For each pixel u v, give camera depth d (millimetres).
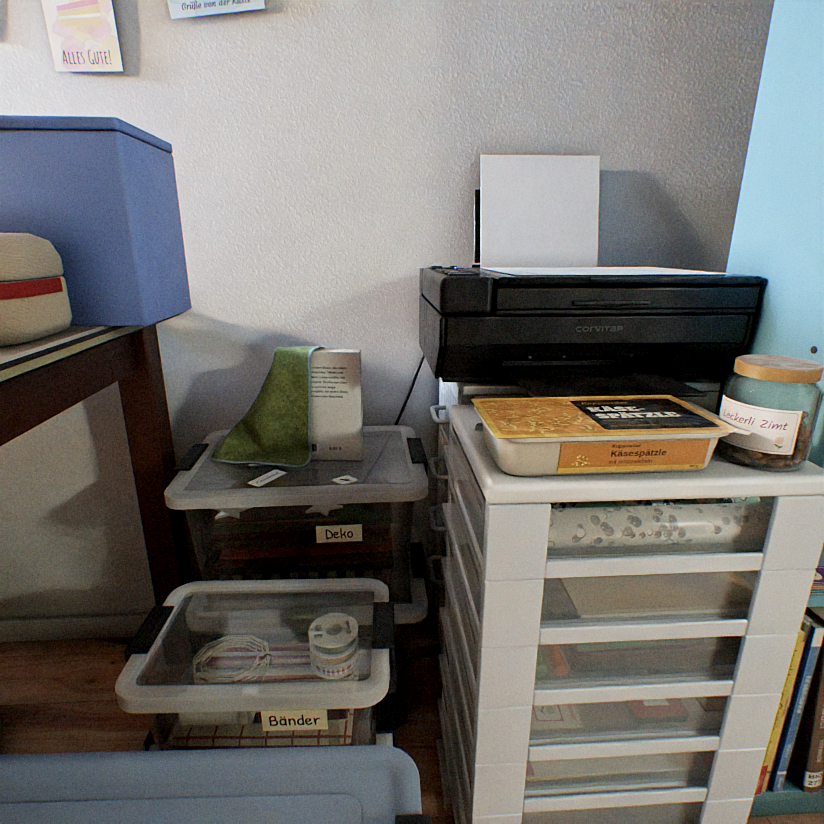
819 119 613
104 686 1059
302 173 935
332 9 864
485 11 878
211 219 949
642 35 904
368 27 875
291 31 870
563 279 679
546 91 920
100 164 583
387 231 974
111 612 1182
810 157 626
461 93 913
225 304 995
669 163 969
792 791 786
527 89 917
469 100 917
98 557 1139
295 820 388
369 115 914
